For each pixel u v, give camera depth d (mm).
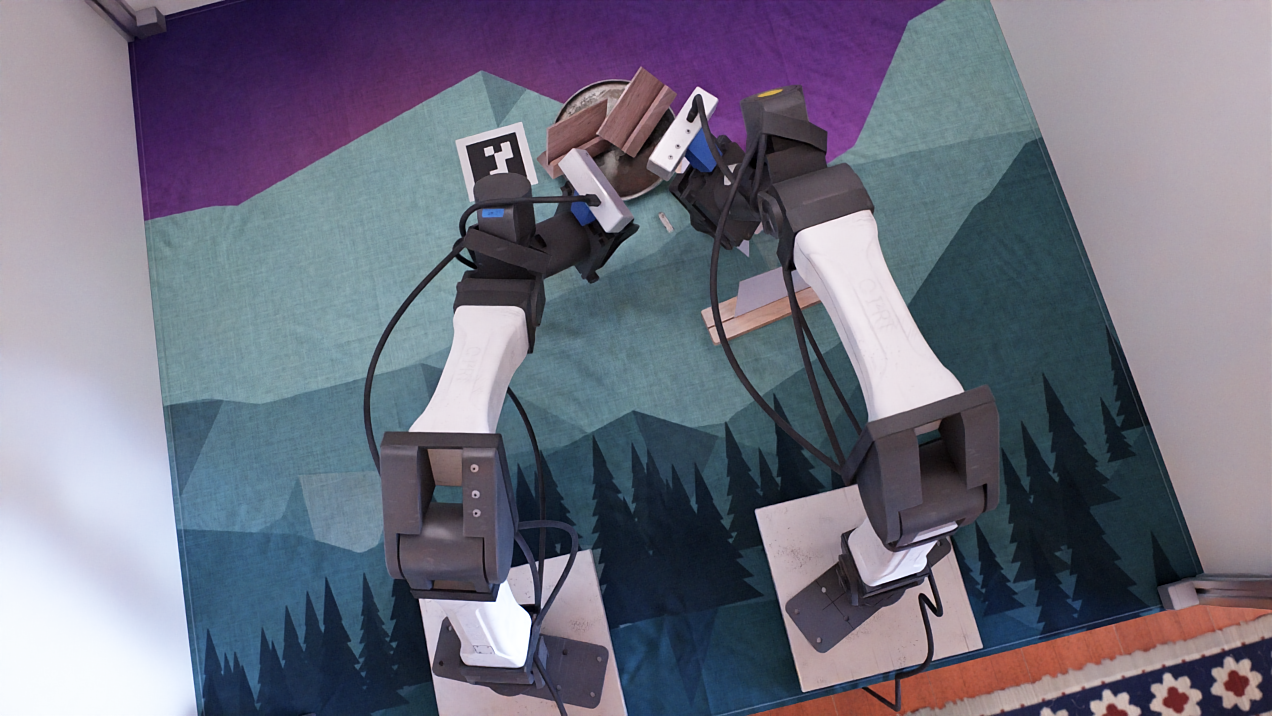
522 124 1217
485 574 705
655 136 1192
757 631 1048
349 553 1096
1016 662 1754
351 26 1269
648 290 1152
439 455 710
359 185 1210
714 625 1053
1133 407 1083
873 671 1017
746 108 795
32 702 805
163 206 1220
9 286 911
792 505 1066
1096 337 1105
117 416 1048
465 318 820
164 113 1254
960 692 1748
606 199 881
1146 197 975
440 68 1244
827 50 1217
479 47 1248
